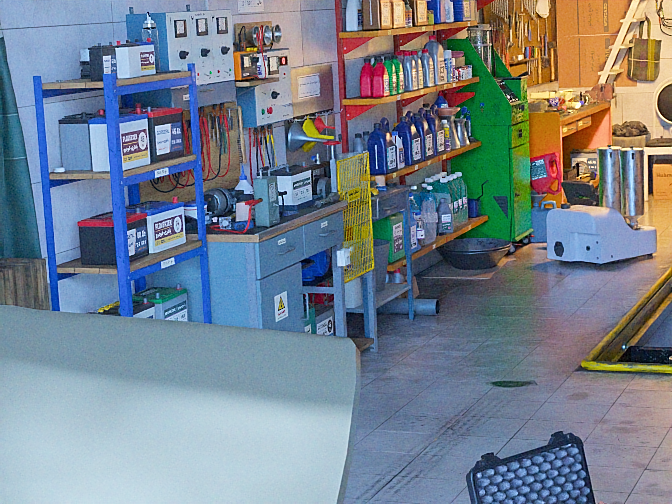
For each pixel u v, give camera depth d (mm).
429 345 7857
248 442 1434
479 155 10427
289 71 7668
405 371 7335
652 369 7059
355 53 8801
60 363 1557
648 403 6558
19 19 5609
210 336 1550
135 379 1519
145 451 1451
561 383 6964
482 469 4352
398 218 8748
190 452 1440
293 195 6949
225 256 6345
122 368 1533
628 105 13208
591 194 10464
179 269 6436
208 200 6796
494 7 11359
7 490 1455
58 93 5843
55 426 1499
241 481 1404
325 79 8352
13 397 1538
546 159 10828
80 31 6006
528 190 10751
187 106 6448
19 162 5436
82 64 5940
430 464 5855
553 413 6476
